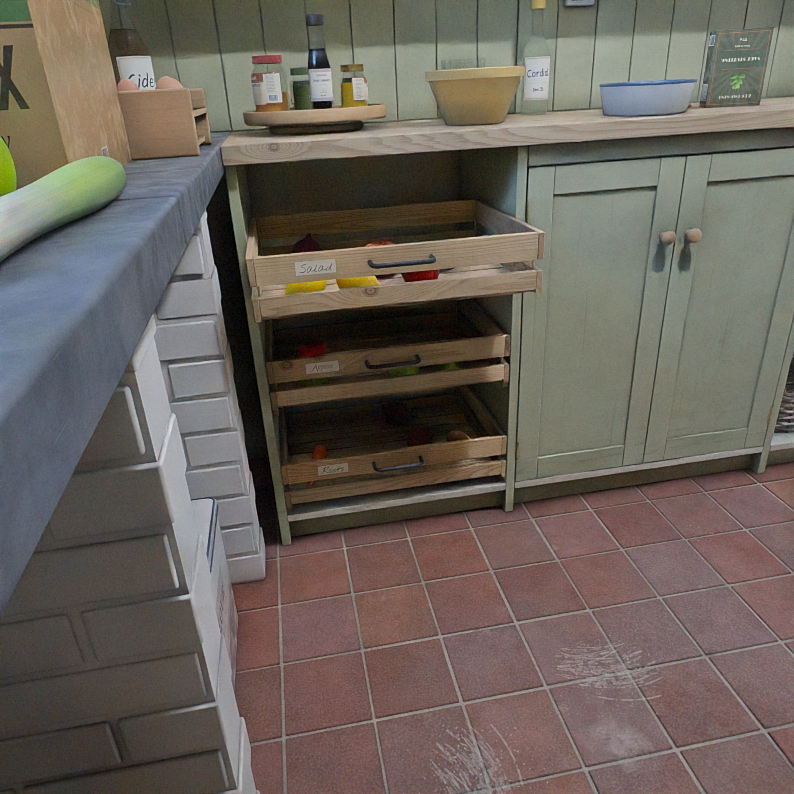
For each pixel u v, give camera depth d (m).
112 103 0.844
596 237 1.349
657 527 1.528
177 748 0.718
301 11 1.433
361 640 1.265
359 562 1.468
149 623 0.640
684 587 1.347
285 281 1.104
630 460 1.612
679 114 1.274
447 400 1.894
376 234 1.673
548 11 1.522
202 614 0.672
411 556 1.478
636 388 1.522
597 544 1.483
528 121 1.309
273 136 1.276
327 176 1.590
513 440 1.522
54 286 0.317
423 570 1.433
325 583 1.411
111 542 0.595
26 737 0.676
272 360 1.338
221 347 1.187
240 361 1.767
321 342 1.536
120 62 1.254
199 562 0.691
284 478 1.456
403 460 1.492
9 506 0.192
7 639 0.618
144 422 0.552
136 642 0.647
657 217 1.347
